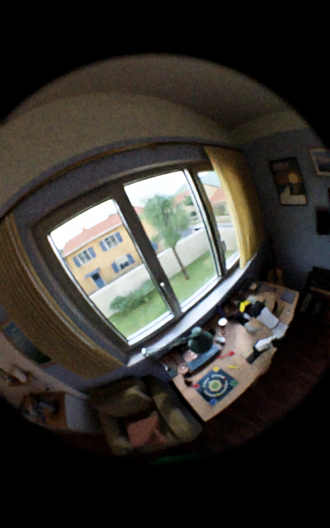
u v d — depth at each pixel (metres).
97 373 0.603
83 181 0.487
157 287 0.850
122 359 0.741
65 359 0.503
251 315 0.453
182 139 0.650
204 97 0.383
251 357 0.512
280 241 1.153
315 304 0.516
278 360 0.586
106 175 0.528
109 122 0.434
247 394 0.484
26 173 0.318
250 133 0.648
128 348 0.809
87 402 0.625
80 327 0.591
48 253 0.516
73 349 0.518
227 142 0.859
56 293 0.515
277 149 0.515
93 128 0.410
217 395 0.384
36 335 0.414
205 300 1.038
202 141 0.722
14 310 0.358
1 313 0.322
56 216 0.505
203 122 0.694
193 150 0.703
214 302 0.963
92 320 0.690
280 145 0.439
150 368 0.881
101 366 0.625
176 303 0.940
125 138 0.509
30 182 0.350
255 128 0.536
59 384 0.503
